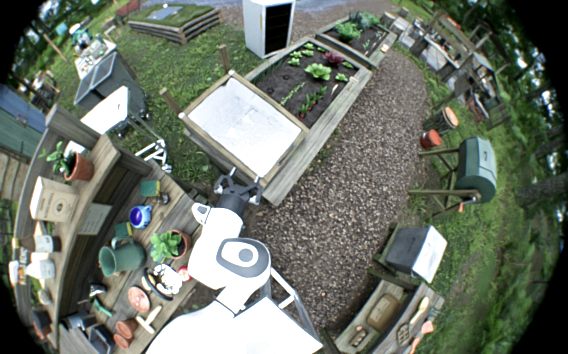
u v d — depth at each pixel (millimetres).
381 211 1608
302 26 2371
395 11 3542
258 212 1534
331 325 1281
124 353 394
